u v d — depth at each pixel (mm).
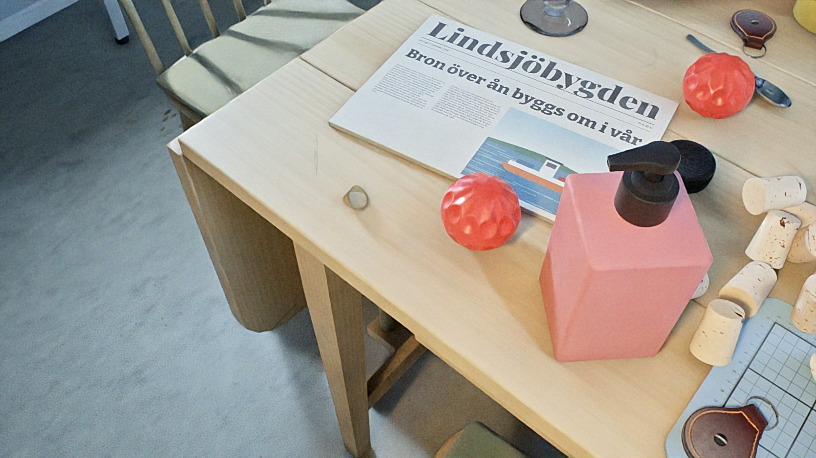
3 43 1935
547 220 591
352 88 700
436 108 671
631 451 471
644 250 418
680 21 766
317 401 1278
